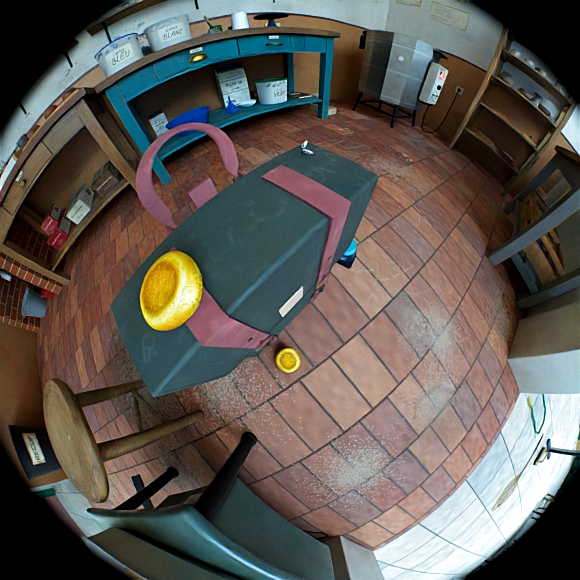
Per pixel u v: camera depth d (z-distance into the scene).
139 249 0.685
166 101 0.640
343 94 1.336
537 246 0.357
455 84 0.605
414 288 0.593
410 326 0.548
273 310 0.273
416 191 0.775
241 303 0.167
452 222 0.709
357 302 0.583
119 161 0.510
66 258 0.731
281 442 0.434
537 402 0.315
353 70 1.040
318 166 0.227
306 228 0.188
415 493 0.309
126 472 0.308
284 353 0.494
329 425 0.452
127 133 0.631
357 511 0.308
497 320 0.527
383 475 0.366
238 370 0.515
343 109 1.221
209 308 0.156
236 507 0.195
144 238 0.706
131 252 0.683
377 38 0.407
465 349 0.502
